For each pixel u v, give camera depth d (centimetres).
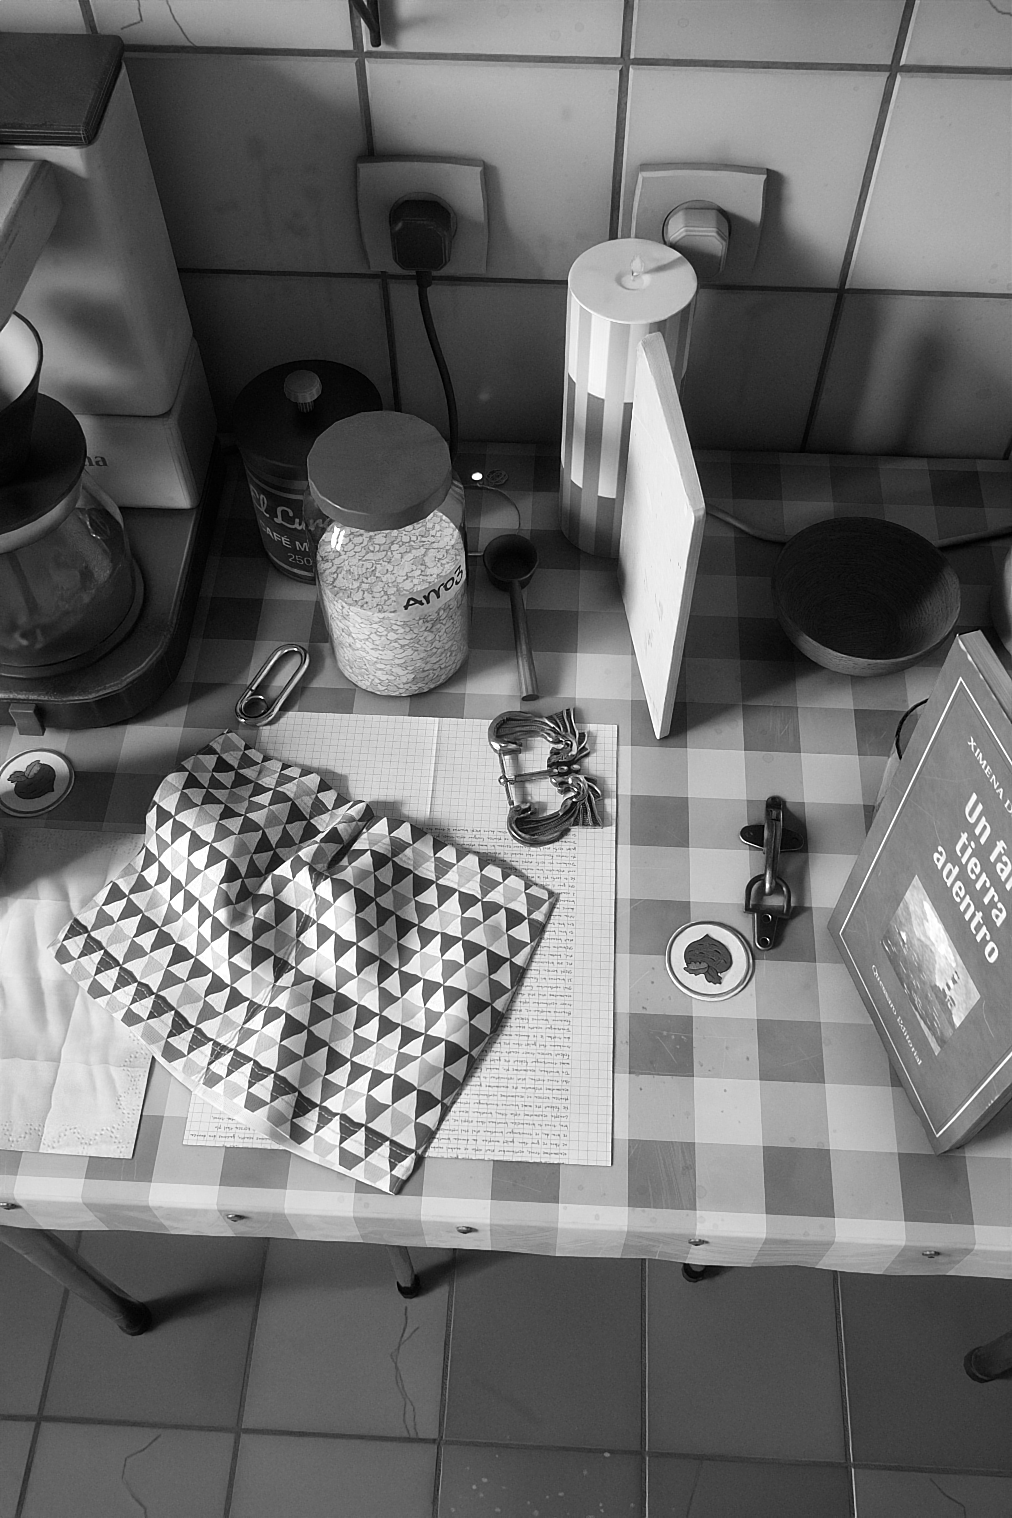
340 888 77.7
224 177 83.3
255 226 86.1
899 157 79.9
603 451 86.1
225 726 87.0
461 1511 129.9
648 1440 133.1
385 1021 75.8
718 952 78.3
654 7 73.1
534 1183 71.5
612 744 86.1
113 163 71.4
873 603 90.9
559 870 81.3
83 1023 76.2
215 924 77.1
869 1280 141.0
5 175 68.2
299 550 90.1
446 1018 75.2
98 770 85.3
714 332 91.4
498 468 99.1
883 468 98.9
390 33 75.1
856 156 80.0
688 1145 72.5
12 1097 74.0
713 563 94.2
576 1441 133.1
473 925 78.5
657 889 80.7
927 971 67.1
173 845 79.7
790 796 84.1
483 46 75.5
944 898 63.2
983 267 86.0
